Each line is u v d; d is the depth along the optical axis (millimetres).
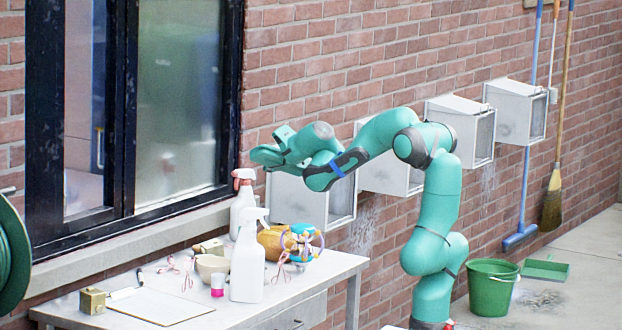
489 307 6806
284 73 5192
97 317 4004
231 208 4831
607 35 8591
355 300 4736
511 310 6949
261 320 4144
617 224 8754
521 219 7502
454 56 6568
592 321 6844
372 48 5802
